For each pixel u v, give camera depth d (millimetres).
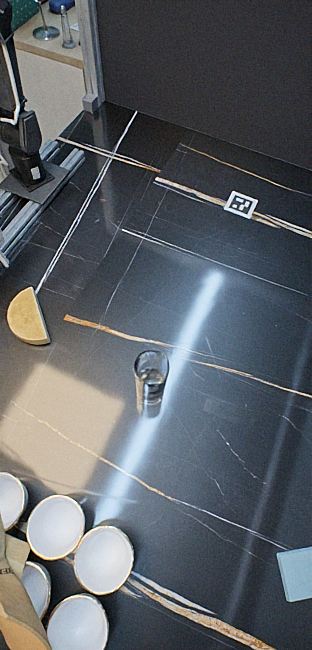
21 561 495
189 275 825
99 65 1001
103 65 1010
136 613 536
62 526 575
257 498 620
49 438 645
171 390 699
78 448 640
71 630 511
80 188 929
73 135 1023
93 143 1012
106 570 545
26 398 675
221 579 562
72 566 558
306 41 764
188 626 532
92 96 1055
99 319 760
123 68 993
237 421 679
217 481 629
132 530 586
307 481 637
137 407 680
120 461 634
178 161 999
